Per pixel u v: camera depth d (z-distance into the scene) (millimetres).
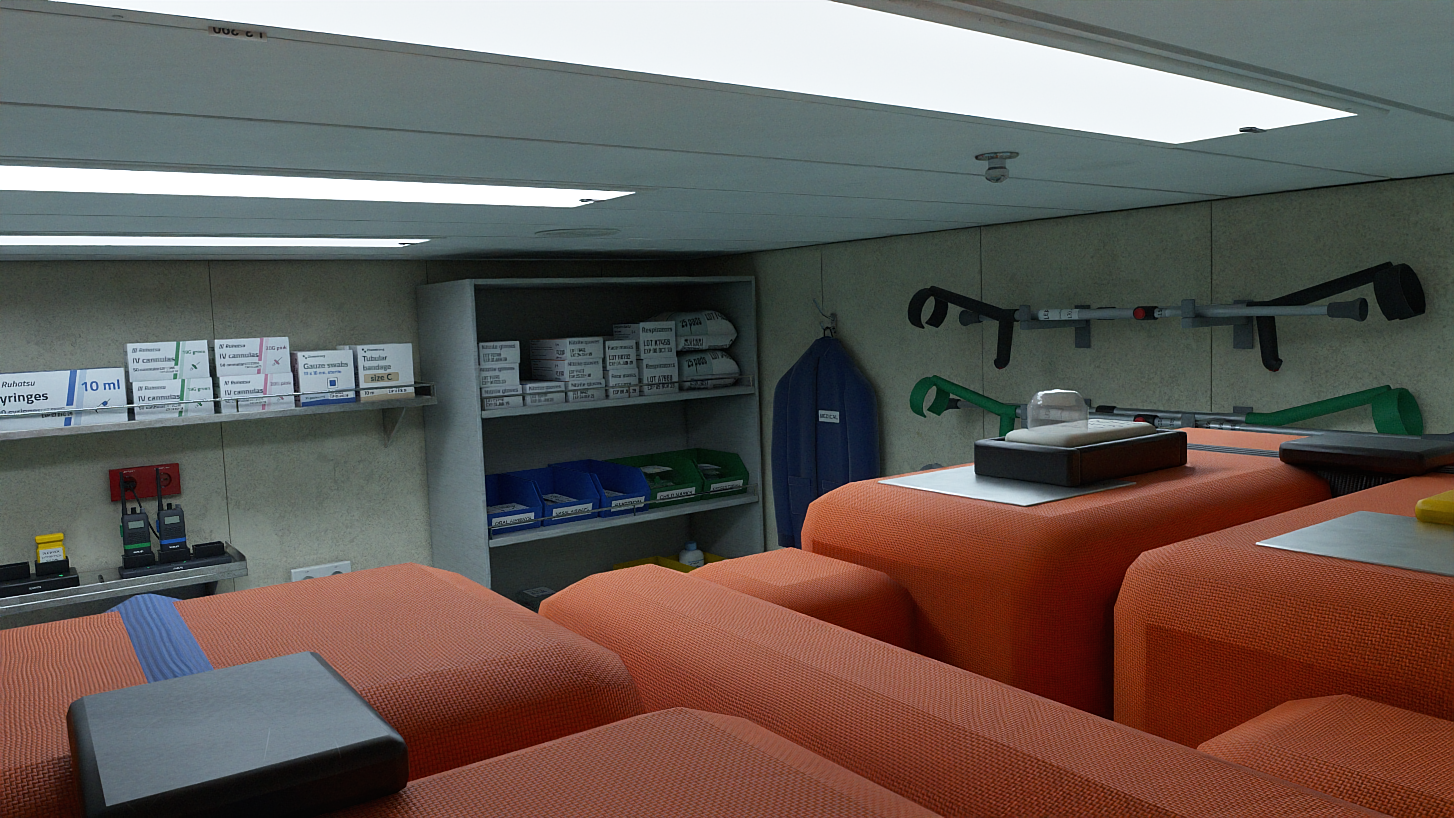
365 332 2994
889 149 1307
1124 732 219
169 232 1995
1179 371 2195
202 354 2498
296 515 2901
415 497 3107
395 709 209
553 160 1292
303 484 2909
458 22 675
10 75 764
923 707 238
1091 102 1022
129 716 174
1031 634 346
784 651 281
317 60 768
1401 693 248
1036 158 1432
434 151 1190
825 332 3104
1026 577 347
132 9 615
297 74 806
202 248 2377
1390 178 1857
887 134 1195
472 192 1548
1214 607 291
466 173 1373
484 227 2153
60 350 2540
